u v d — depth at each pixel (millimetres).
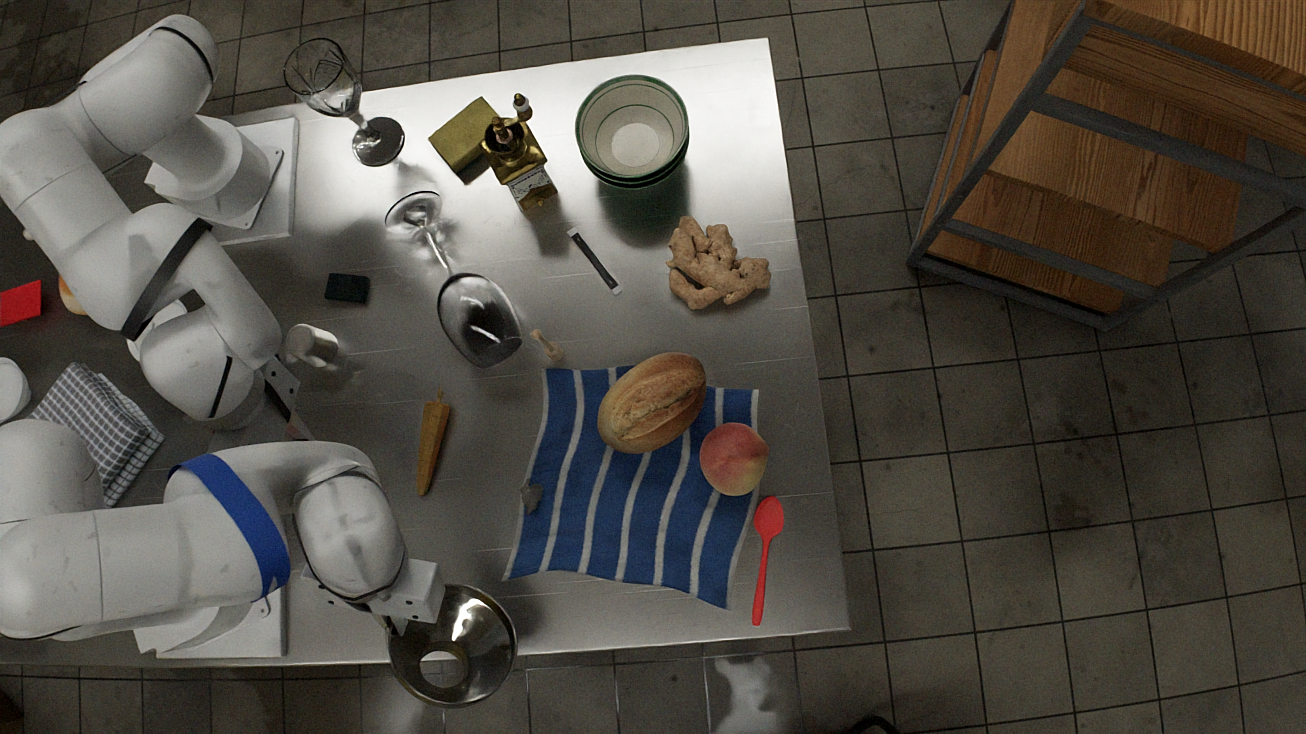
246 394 694
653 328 956
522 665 1662
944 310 1753
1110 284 1486
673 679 1627
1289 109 888
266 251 1031
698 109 1019
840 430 1714
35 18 2238
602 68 1046
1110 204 1290
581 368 953
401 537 647
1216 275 1711
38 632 499
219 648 902
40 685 1744
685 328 952
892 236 1804
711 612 874
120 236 596
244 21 2129
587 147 937
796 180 1858
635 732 1610
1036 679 1557
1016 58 1367
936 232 1573
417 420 957
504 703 1647
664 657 1639
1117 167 1303
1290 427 1616
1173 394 1661
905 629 1607
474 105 1015
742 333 944
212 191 961
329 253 1021
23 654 934
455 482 935
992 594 1606
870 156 1855
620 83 942
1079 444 1658
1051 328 1721
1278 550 1560
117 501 970
